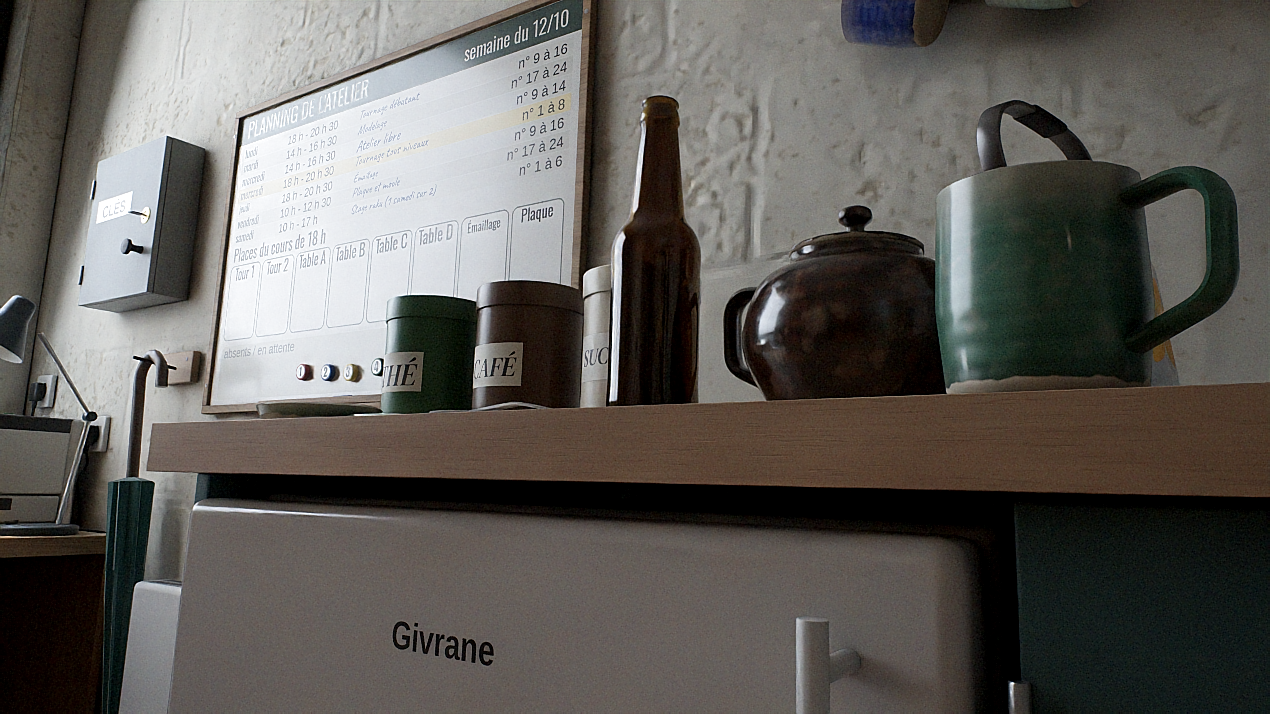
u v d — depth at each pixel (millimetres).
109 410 1926
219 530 596
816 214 1026
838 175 1018
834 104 1036
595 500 814
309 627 527
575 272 1198
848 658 330
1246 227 784
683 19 1190
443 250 1367
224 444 586
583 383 646
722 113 1128
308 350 1525
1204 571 287
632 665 396
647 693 389
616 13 1259
